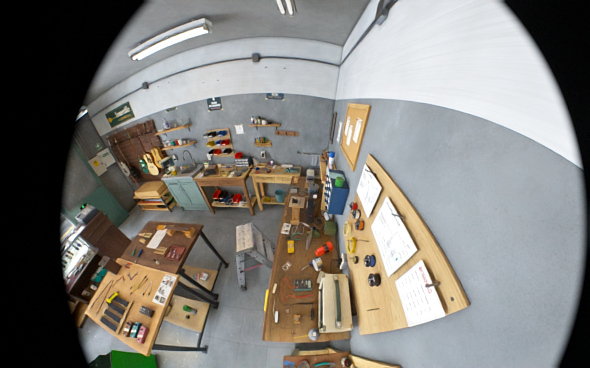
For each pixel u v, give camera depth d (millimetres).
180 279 1253
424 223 293
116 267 514
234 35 809
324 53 1193
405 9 207
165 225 967
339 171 1156
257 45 1016
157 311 553
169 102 1108
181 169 1783
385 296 428
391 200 431
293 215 1368
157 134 1236
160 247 852
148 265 718
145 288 598
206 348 1007
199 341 934
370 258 513
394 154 429
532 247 70
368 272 580
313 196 1669
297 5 512
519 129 73
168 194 2063
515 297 84
